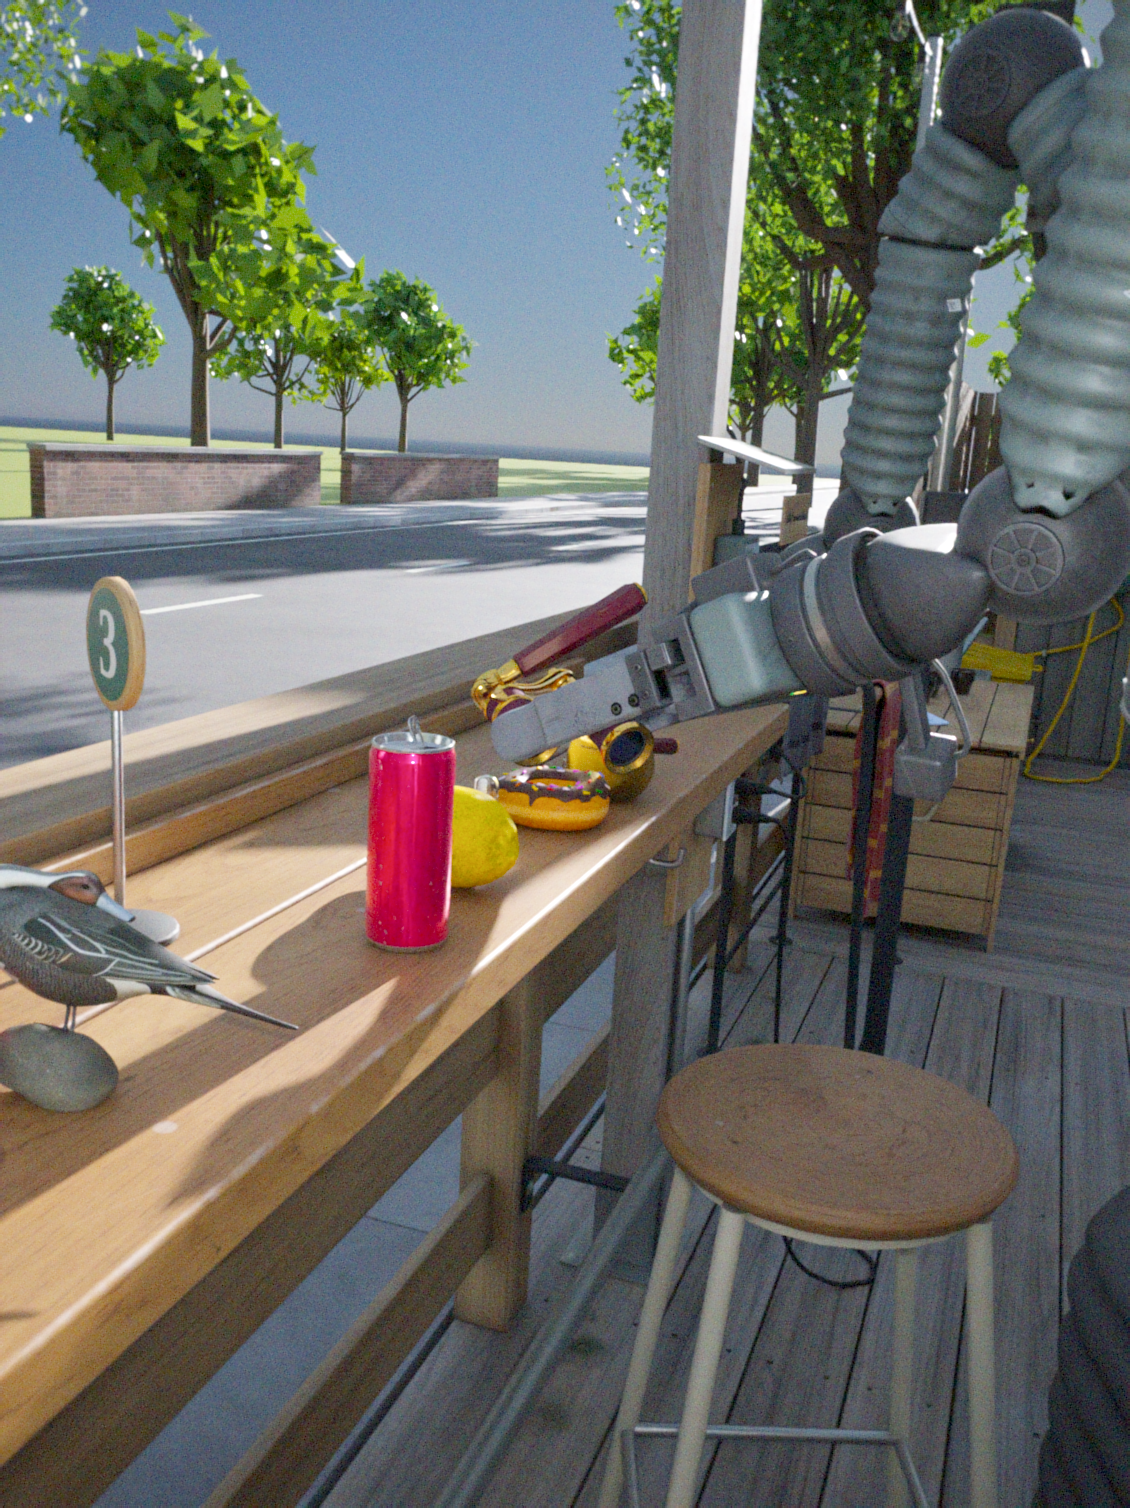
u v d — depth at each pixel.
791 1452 1.849
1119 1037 3.271
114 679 0.806
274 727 1.238
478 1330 2.064
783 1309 2.157
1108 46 0.479
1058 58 0.852
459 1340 2.038
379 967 0.829
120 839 0.837
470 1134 2.009
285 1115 0.645
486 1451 1.395
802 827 3.894
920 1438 1.889
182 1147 0.611
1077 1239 2.401
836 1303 2.180
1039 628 6.235
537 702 0.663
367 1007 0.771
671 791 1.294
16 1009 0.742
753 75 1.896
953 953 3.769
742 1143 1.212
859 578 0.596
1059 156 0.850
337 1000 0.778
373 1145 1.593
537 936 0.935
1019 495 0.537
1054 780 5.882
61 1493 1.106
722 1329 1.174
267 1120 0.639
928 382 0.972
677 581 1.996
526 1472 1.785
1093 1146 2.735
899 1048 3.139
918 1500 1.431
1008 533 0.543
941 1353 2.071
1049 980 3.610
